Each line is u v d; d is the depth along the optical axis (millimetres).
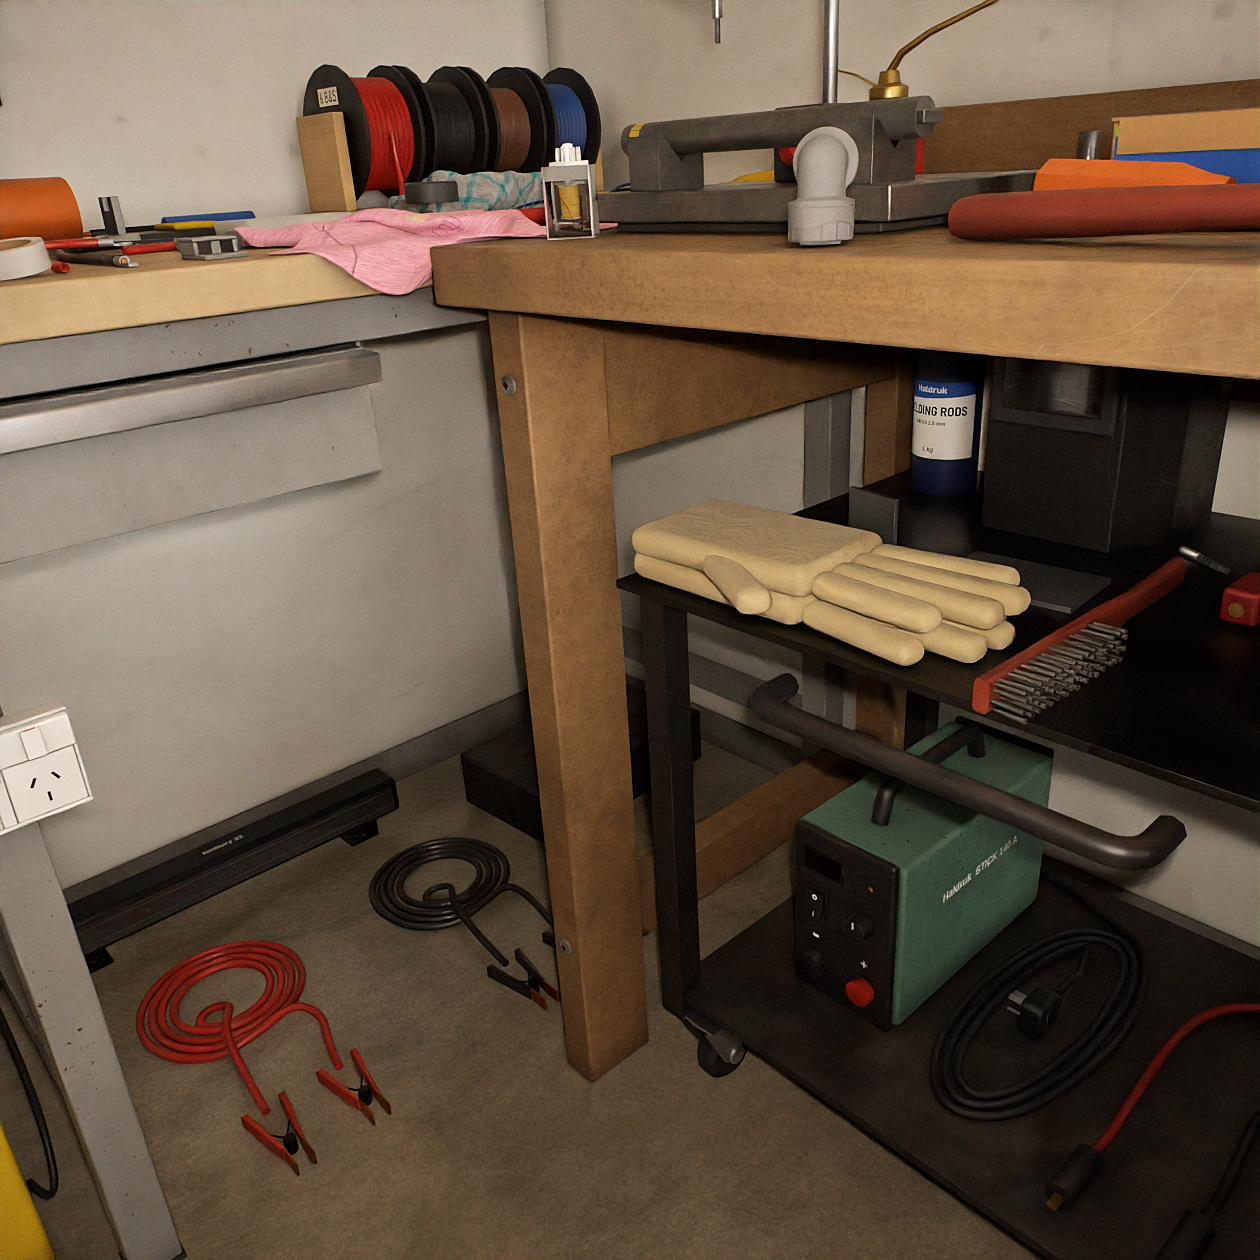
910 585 785
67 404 746
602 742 1062
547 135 1507
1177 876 1299
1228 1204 873
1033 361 934
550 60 1657
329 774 1733
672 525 926
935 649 773
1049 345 493
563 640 989
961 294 517
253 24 1358
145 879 1459
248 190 1407
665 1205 1056
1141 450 915
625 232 861
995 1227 1015
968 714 1455
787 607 830
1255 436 1081
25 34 1200
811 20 1304
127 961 1438
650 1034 1265
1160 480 931
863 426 1435
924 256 530
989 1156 927
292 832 1633
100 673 1442
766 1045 1057
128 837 1530
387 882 1553
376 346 1591
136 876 1466
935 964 1083
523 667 1958
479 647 1875
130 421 769
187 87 1326
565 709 1015
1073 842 639
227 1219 1069
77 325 731
